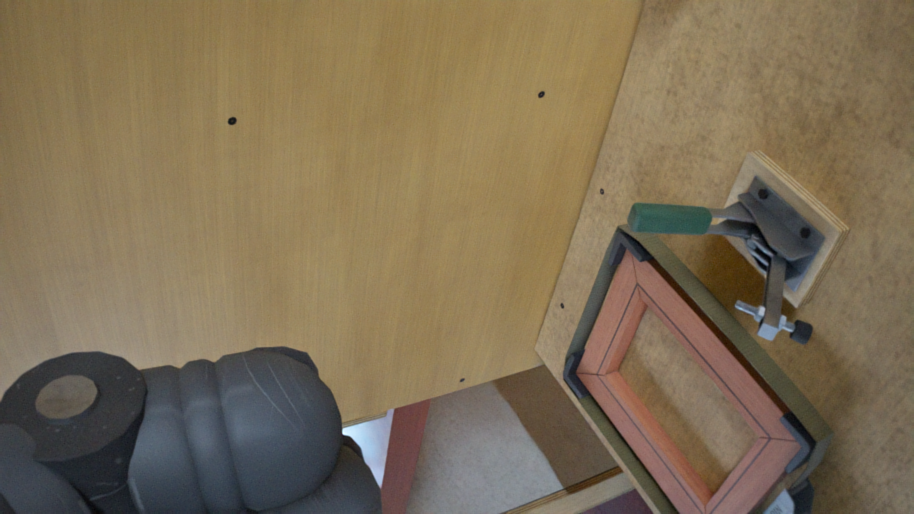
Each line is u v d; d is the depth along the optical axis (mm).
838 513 534
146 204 549
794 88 510
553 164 737
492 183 716
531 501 1387
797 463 538
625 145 711
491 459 1451
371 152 623
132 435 53
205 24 474
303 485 59
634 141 698
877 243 470
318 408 60
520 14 592
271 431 56
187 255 603
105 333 613
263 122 553
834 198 499
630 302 725
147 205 550
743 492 616
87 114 473
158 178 539
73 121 471
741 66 554
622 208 736
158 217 563
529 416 1551
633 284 715
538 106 674
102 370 58
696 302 627
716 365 627
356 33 537
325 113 574
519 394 1595
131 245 567
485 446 1474
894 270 459
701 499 675
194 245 599
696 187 635
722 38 565
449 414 1524
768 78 532
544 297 888
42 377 56
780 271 489
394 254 720
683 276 652
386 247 708
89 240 543
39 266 533
